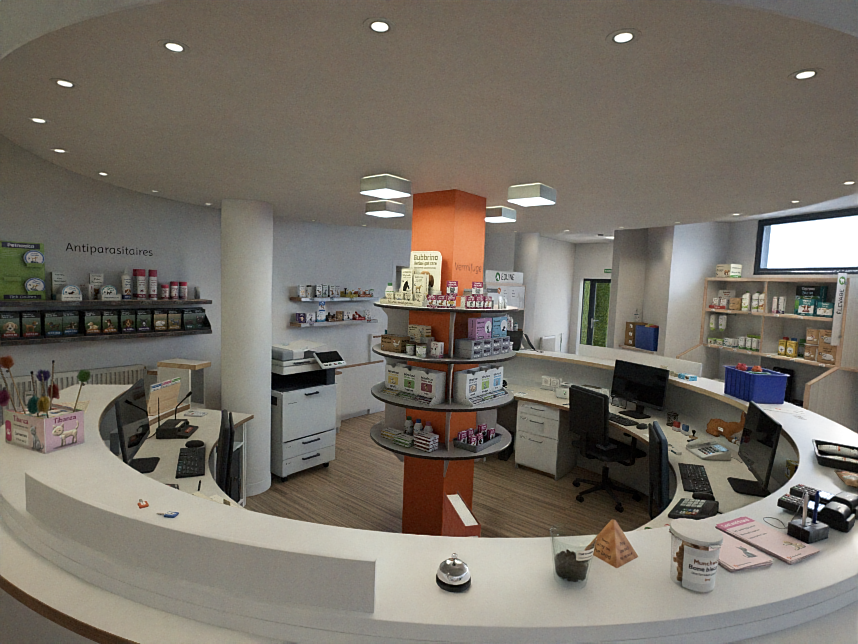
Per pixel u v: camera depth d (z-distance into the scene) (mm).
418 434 3025
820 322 5774
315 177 2829
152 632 1079
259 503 3853
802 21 1028
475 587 1158
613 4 992
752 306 6375
